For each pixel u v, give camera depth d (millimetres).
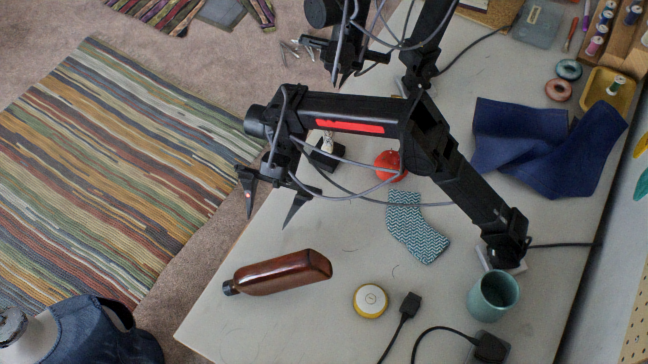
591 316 973
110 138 2134
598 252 1113
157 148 2113
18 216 1965
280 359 999
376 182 1185
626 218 1041
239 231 1944
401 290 1065
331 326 1030
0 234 1930
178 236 1930
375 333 1024
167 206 1989
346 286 1069
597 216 1147
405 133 802
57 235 1929
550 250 1108
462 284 1072
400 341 1016
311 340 1017
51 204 1990
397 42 1254
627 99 1268
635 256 903
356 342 1015
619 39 1321
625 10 1371
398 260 1096
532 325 1032
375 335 1022
